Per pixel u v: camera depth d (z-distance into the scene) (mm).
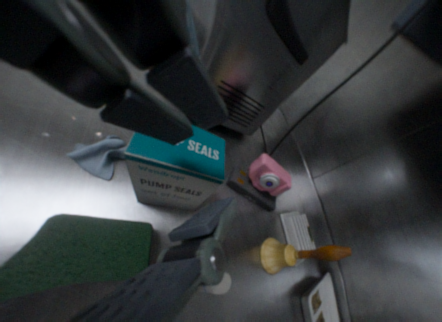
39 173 104
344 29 147
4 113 108
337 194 372
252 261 243
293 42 144
